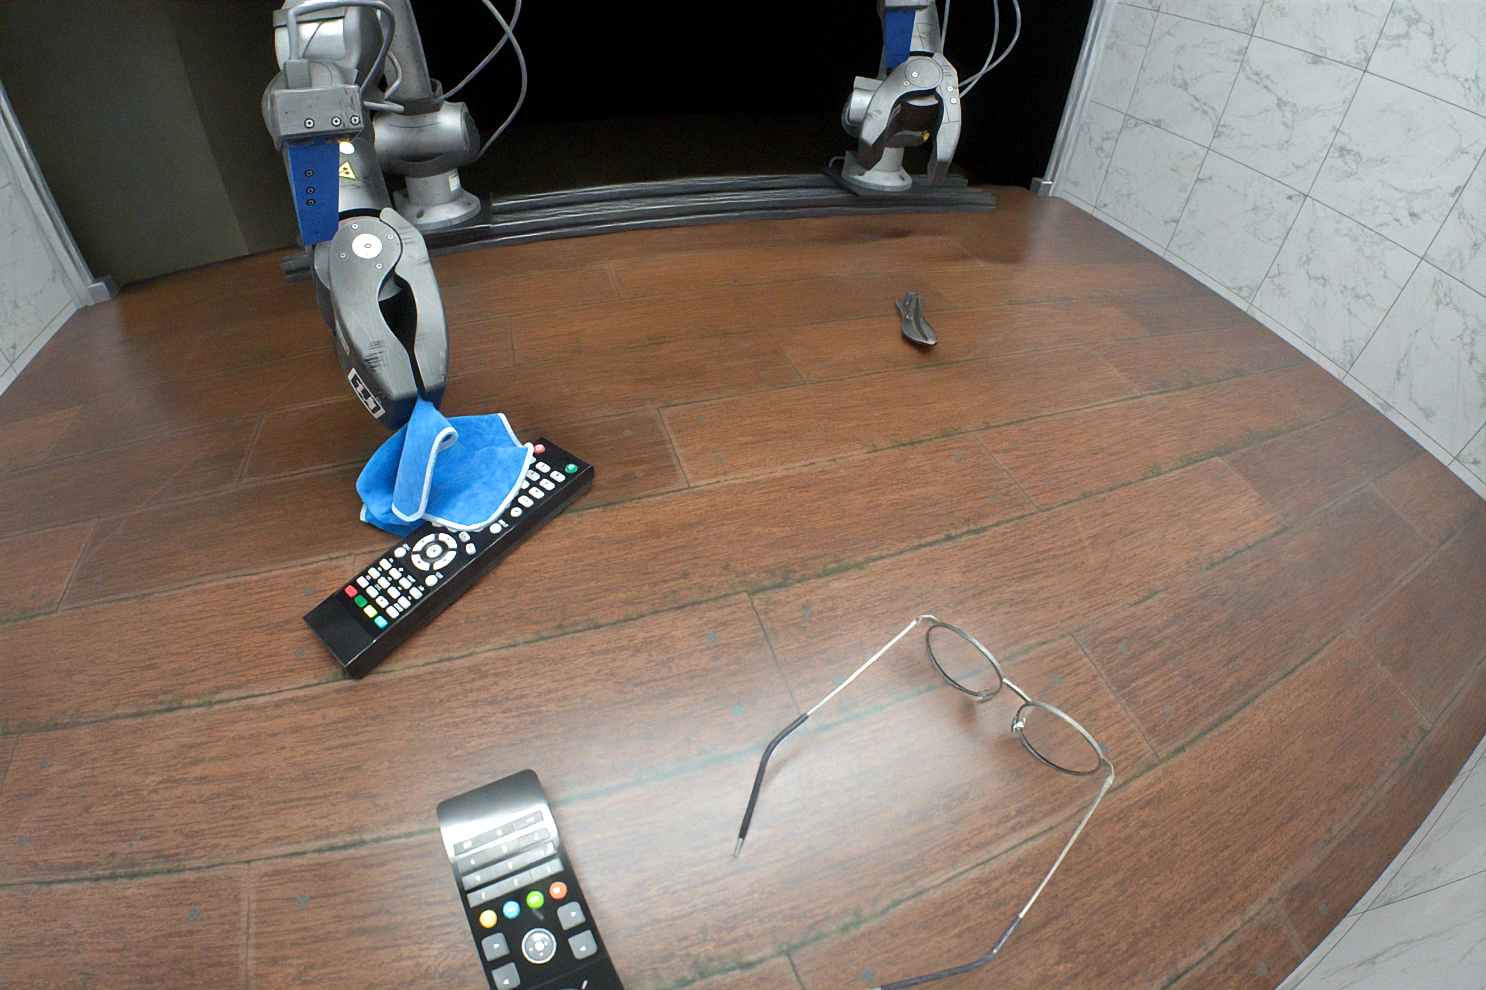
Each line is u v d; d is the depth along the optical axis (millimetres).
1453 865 175
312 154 272
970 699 318
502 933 209
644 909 235
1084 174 970
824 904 240
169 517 370
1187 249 816
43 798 217
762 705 312
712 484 430
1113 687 322
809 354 559
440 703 298
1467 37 379
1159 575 386
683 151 3759
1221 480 466
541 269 664
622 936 225
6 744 231
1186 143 765
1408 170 487
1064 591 374
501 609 344
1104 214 953
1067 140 954
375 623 308
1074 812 269
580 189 786
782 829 265
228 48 1800
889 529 408
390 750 276
